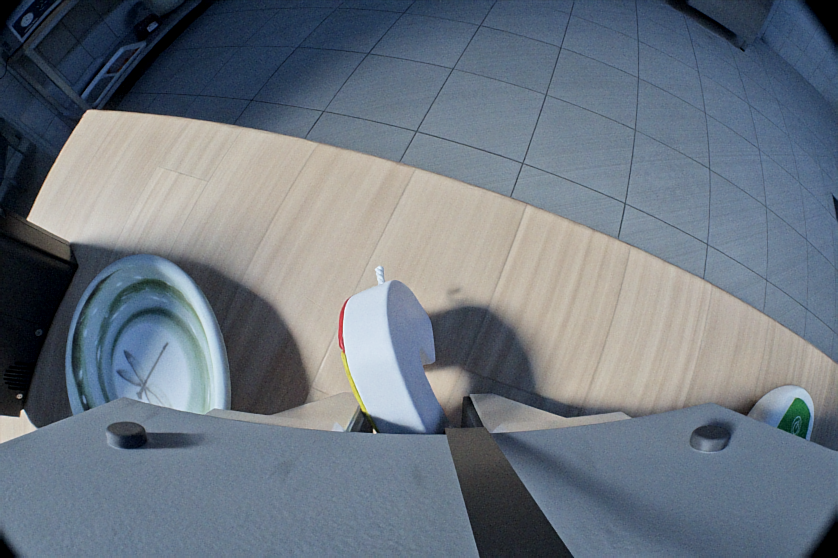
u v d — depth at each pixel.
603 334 0.120
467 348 0.123
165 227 0.146
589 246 0.128
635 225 1.007
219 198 0.147
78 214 0.158
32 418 0.129
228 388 0.105
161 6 1.199
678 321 0.118
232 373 0.127
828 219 0.920
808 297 0.864
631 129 1.092
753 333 0.112
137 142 0.165
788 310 0.871
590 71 1.170
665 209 1.011
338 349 0.127
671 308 0.120
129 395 0.120
